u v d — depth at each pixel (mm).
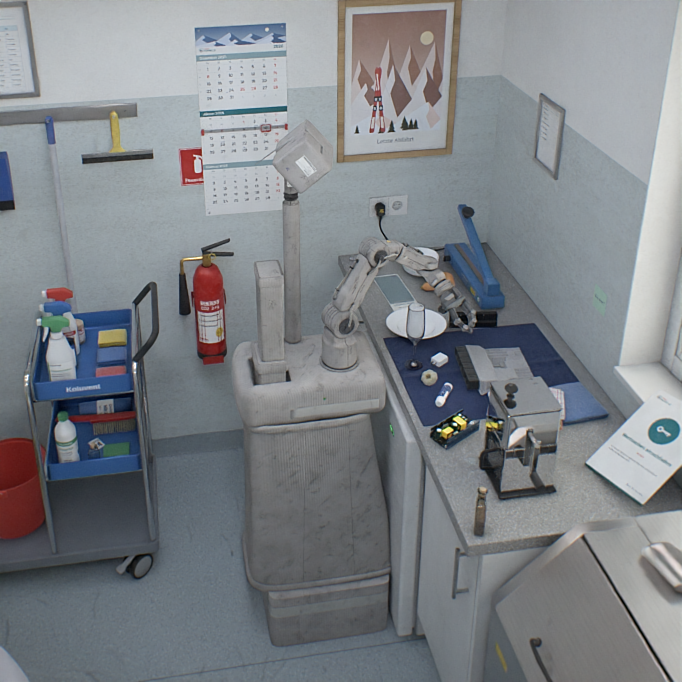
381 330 3021
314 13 3108
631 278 2493
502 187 3390
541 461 2268
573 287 2858
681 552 2010
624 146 2473
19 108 3080
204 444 3792
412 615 2883
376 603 2919
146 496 3050
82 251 3339
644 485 2256
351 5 3105
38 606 3097
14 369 3499
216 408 3729
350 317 2605
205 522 3442
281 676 2836
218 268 3373
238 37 3096
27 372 2821
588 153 2685
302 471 2716
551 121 2913
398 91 3272
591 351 2769
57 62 3036
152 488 3411
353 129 3305
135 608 3083
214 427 3767
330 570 2874
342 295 2608
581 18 2661
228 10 3056
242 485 3623
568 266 2881
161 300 3477
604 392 2690
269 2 3067
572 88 2755
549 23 2878
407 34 3188
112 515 3286
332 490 2760
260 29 3097
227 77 3148
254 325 3591
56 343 2842
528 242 3186
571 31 2731
